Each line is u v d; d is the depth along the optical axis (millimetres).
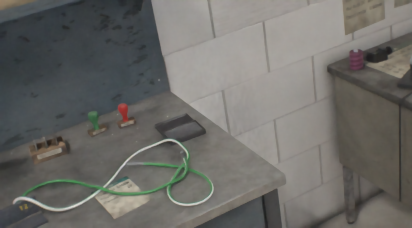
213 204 1444
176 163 1632
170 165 1613
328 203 2688
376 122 2253
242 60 2190
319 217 2691
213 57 2124
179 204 1456
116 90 1956
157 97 2018
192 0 2005
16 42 1746
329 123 2517
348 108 2379
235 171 1555
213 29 2087
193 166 1606
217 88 2179
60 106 1881
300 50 2306
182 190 1515
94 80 1906
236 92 2226
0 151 1836
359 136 2381
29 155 1796
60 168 1702
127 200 1511
